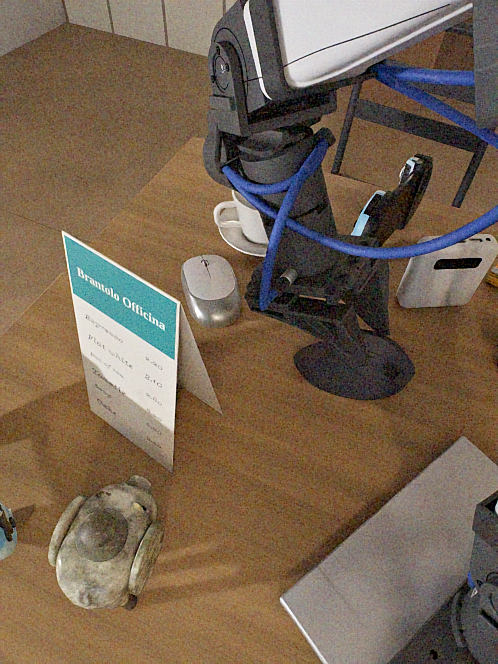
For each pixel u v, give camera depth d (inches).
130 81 95.40
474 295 22.25
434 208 26.20
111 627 13.67
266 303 14.25
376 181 77.21
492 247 18.84
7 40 100.37
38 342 19.74
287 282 15.05
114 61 100.64
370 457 17.13
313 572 14.36
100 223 68.55
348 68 9.63
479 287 22.58
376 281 16.38
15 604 13.94
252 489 16.27
